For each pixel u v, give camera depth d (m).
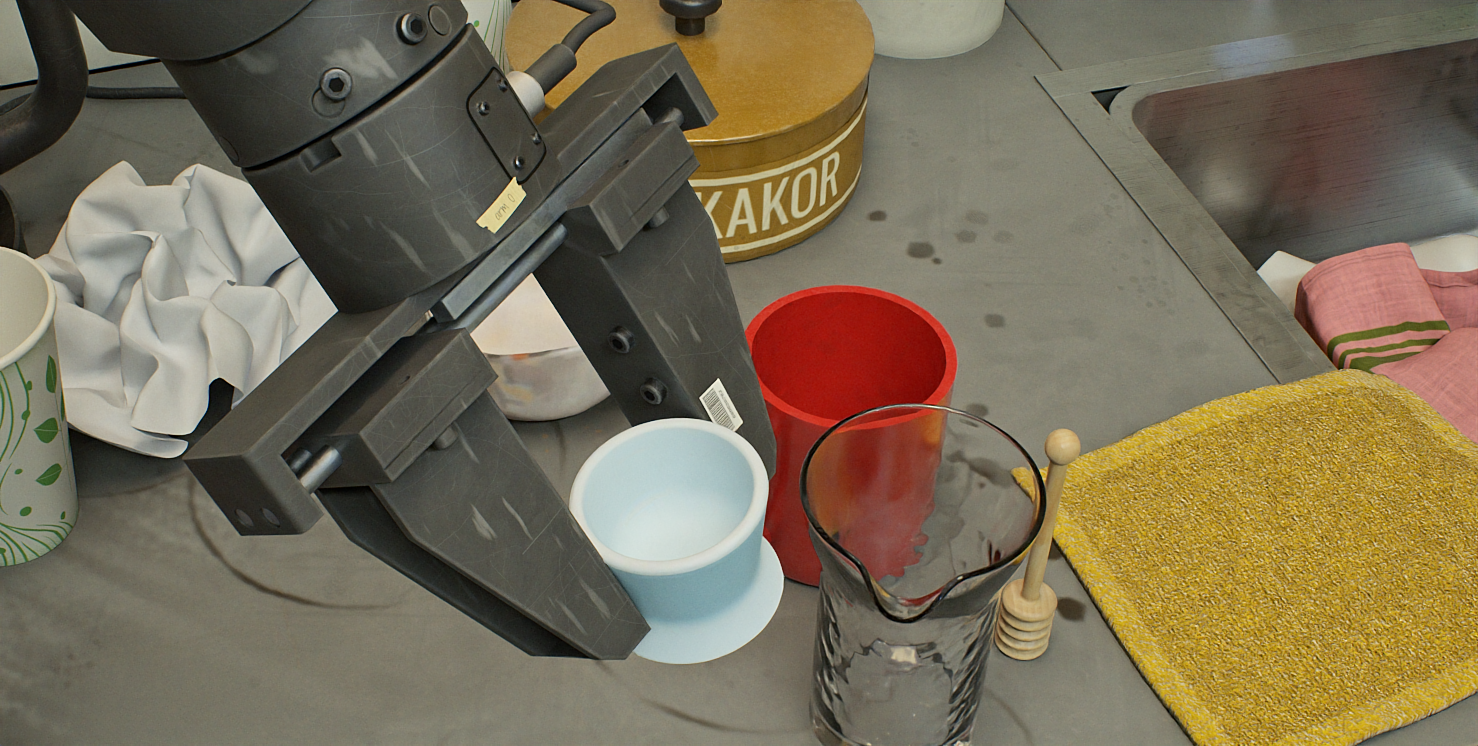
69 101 0.848
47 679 0.705
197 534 0.761
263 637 0.723
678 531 0.454
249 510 0.376
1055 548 0.764
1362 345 0.977
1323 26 1.057
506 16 0.968
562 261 0.435
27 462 0.712
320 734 0.690
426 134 0.378
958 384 0.834
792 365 0.755
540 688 0.708
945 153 0.958
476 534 0.398
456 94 0.381
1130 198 0.935
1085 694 0.710
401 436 0.379
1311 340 0.858
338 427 0.381
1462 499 0.781
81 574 0.744
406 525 0.386
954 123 0.978
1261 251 1.114
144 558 0.751
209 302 0.790
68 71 0.839
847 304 0.742
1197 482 0.785
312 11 0.363
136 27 0.364
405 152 0.377
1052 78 1.007
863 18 0.912
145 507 0.771
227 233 0.840
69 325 0.801
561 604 0.412
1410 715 0.698
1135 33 1.045
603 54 0.881
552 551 0.411
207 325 0.782
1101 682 0.715
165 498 0.775
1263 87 1.026
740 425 0.452
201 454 0.375
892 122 0.977
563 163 0.420
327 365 0.380
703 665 0.718
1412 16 1.065
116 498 0.774
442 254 0.385
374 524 0.407
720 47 0.886
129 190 0.804
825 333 0.751
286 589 0.741
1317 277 1.001
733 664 0.718
